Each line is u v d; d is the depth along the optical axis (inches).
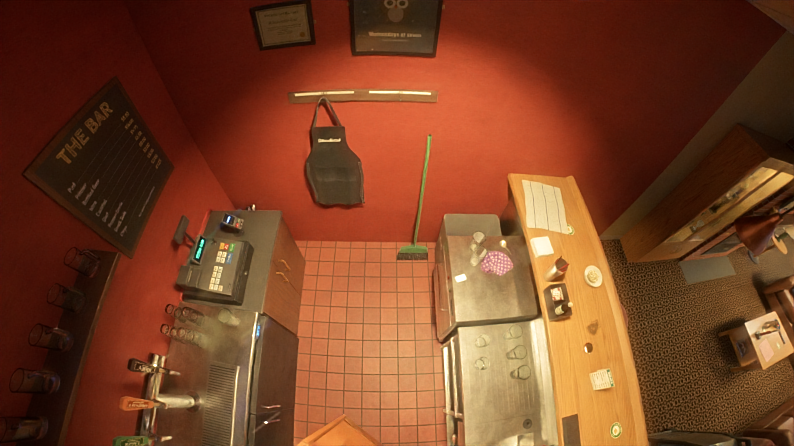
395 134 68.37
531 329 65.47
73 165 28.35
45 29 19.47
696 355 81.40
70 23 22.84
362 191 81.78
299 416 75.79
